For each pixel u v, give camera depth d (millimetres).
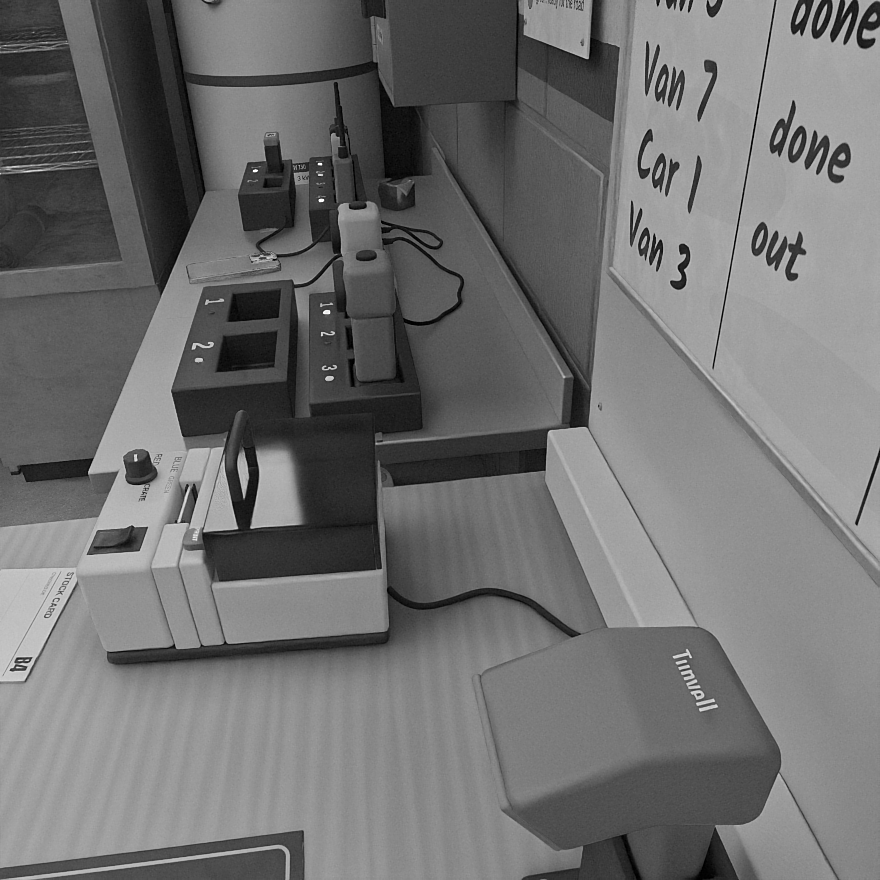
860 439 324
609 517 626
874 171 297
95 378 2106
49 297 1970
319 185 1502
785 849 395
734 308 420
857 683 355
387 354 845
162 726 546
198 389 836
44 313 1990
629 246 565
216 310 1007
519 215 1098
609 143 713
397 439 848
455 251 1341
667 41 466
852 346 323
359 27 1872
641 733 266
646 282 540
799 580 397
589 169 776
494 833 473
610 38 681
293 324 1012
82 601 654
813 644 389
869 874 357
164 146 2211
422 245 1372
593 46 727
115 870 457
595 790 263
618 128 555
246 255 1361
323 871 456
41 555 705
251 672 584
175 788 505
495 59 1010
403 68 1001
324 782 506
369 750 525
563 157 860
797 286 358
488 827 476
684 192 466
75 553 706
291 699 562
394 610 634
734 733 270
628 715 273
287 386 848
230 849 467
